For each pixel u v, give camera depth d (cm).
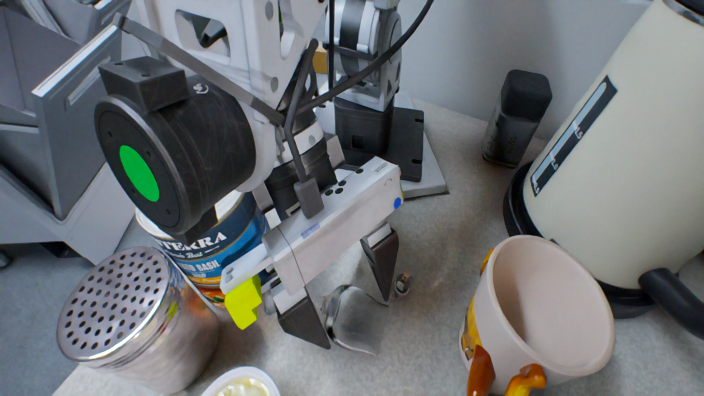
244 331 26.5
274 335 26.3
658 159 19.8
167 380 21.5
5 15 96.5
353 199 15.5
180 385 22.9
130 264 21.3
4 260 128.3
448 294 28.9
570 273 19.9
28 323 115.0
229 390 20.9
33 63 107.5
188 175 11.3
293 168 17.8
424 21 43.1
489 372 20.2
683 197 19.9
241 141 13.8
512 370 18.3
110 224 131.8
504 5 37.3
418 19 17.1
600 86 23.3
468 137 43.6
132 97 10.5
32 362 106.7
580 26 35.0
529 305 23.9
